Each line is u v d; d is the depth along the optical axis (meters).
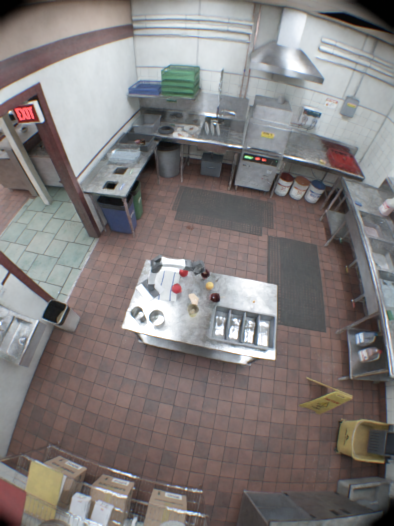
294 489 1.721
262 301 1.914
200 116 3.569
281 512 1.290
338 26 1.901
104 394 2.219
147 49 2.751
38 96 1.536
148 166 4.401
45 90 1.593
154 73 3.078
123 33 2.323
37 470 1.247
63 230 3.421
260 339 1.714
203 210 3.738
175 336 1.728
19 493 0.845
